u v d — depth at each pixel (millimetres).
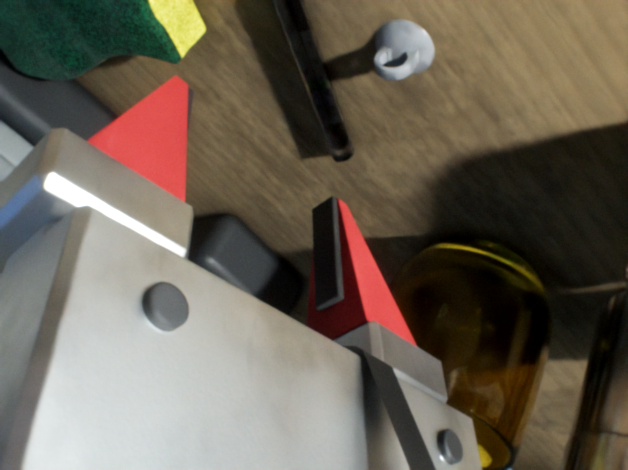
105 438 65
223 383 81
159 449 69
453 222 297
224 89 296
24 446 59
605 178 238
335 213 156
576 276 289
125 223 91
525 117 233
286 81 273
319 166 309
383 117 265
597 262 275
